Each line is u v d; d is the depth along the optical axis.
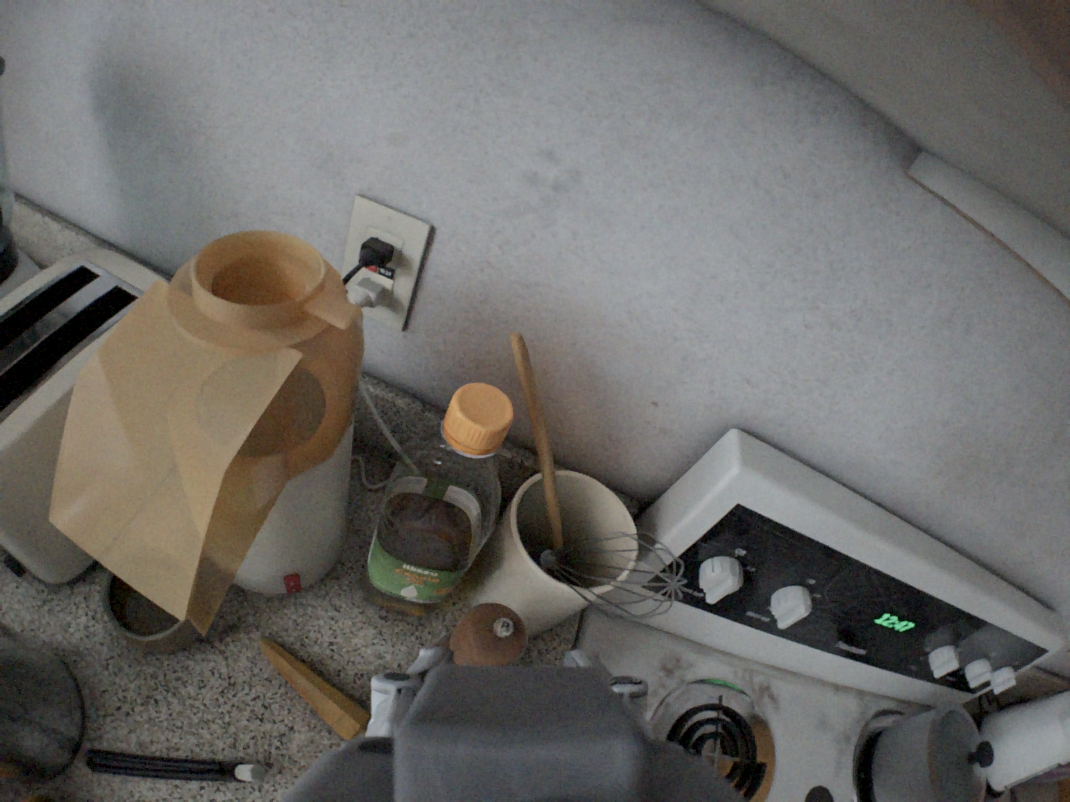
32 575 0.299
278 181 0.367
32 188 0.441
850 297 0.306
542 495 0.447
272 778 0.293
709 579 0.411
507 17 0.249
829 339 0.333
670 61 0.245
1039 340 0.262
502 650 0.288
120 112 0.344
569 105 0.280
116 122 0.353
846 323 0.320
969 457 0.352
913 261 0.272
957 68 0.071
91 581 0.327
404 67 0.284
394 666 0.399
